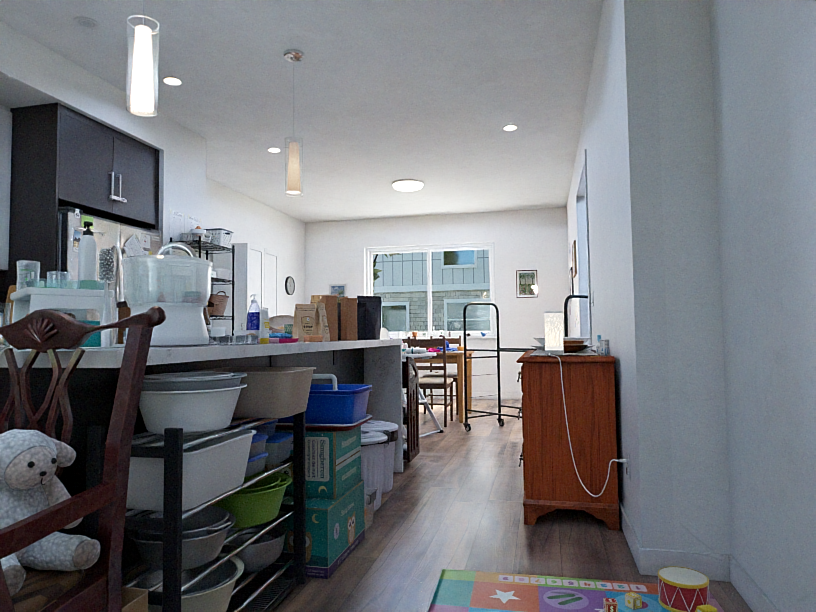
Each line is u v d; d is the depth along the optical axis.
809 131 1.484
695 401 2.258
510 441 5.079
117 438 1.243
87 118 3.926
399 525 2.878
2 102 3.678
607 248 3.224
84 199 3.875
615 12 2.659
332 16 3.247
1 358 1.432
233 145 5.420
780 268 1.686
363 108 4.571
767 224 1.775
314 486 2.419
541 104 4.532
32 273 1.867
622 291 2.658
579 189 5.460
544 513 2.848
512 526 2.844
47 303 1.713
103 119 4.007
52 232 3.640
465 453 4.592
